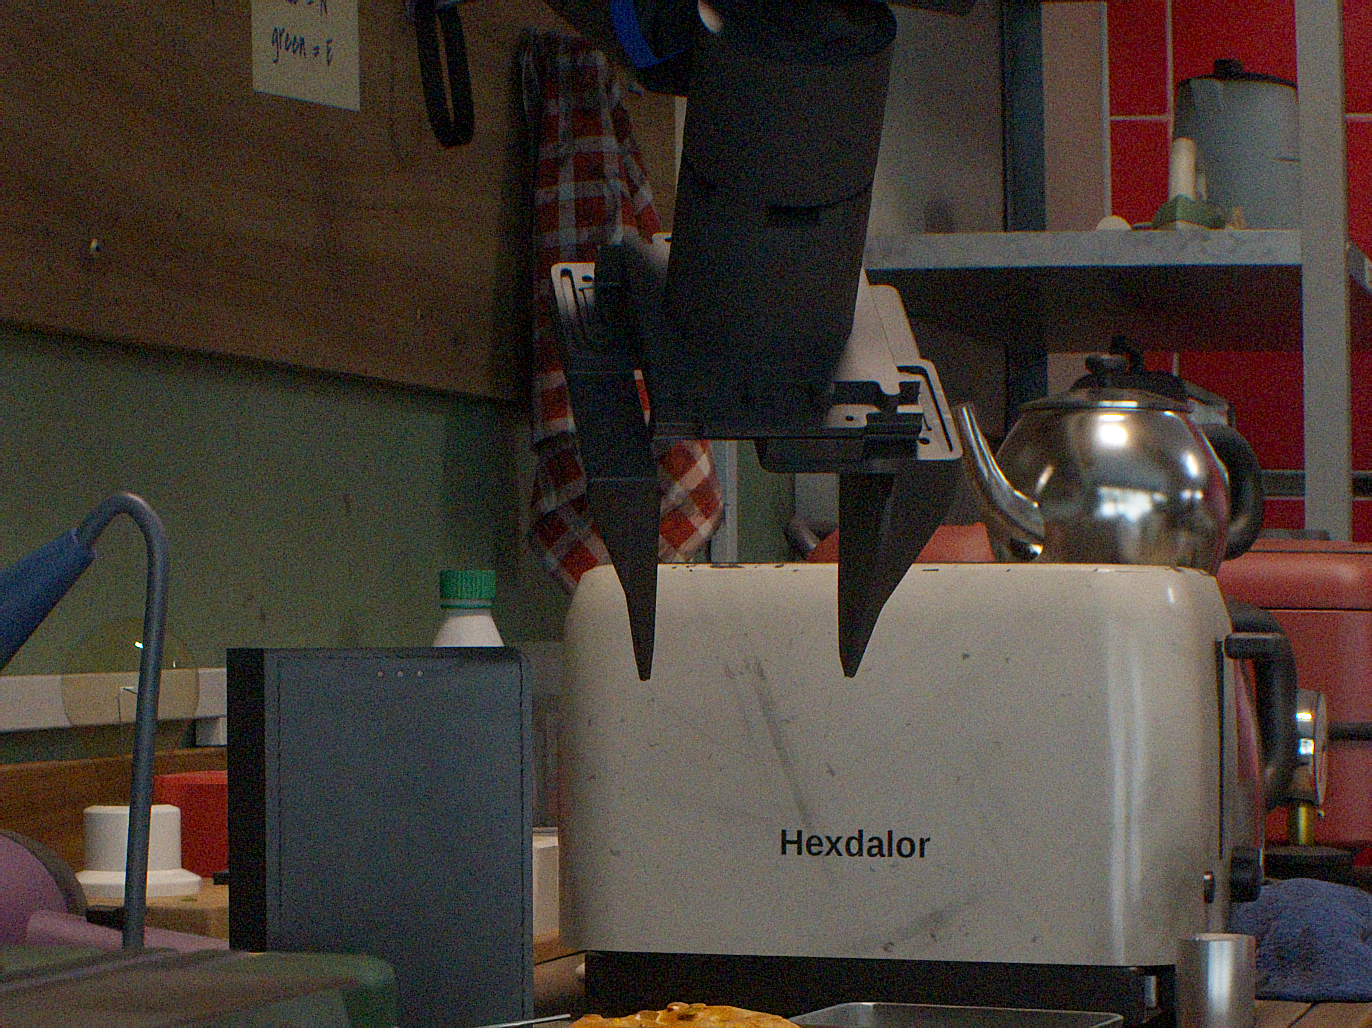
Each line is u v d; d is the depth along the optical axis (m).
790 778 1.429
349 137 1.959
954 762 1.405
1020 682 1.394
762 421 1.028
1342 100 2.758
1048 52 3.968
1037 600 1.392
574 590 2.225
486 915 1.076
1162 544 1.749
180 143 1.752
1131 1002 1.392
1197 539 1.758
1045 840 1.396
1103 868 1.389
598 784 1.458
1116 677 1.382
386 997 0.396
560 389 2.177
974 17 3.592
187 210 1.764
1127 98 4.288
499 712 1.070
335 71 1.935
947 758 1.406
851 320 1.048
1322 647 2.116
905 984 1.422
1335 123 2.748
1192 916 1.402
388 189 2.017
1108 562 1.751
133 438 1.772
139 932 0.827
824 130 0.981
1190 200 2.978
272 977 0.368
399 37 2.024
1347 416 2.776
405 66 2.035
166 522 1.813
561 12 1.045
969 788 1.404
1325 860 1.968
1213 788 1.435
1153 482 1.743
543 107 2.200
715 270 1.020
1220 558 1.786
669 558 2.201
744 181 0.995
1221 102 3.277
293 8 1.876
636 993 1.461
